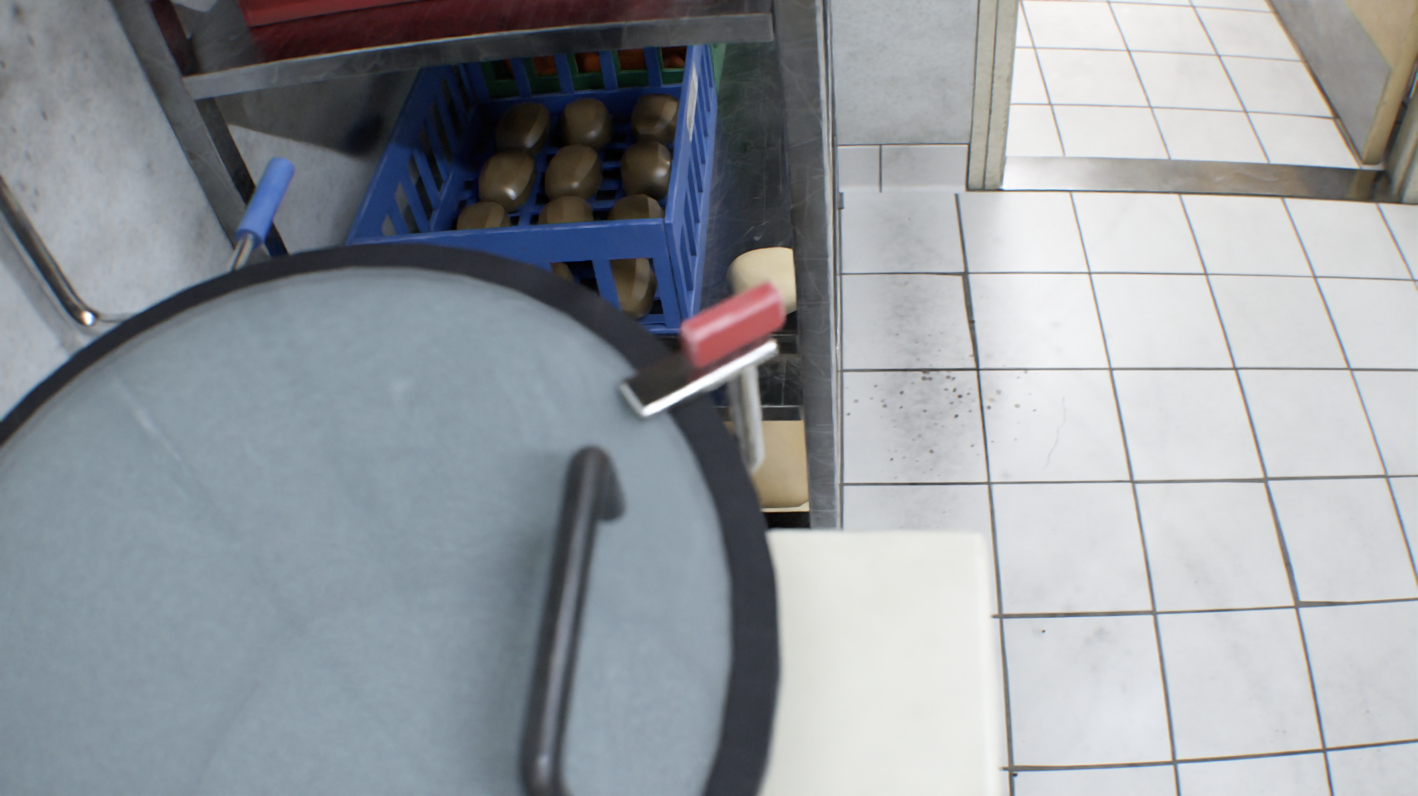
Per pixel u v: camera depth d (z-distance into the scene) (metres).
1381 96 1.791
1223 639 1.353
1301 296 1.715
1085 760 1.279
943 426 1.627
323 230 1.020
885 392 1.680
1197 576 1.417
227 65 0.705
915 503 1.547
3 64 0.551
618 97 1.244
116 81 0.673
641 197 1.087
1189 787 1.234
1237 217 1.849
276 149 0.919
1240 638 1.350
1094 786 1.256
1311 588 1.379
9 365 0.578
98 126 0.657
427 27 0.692
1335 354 1.629
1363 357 1.618
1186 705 1.303
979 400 1.651
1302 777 1.215
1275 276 1.751
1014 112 2.092
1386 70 1.754
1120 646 1.369
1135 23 2.277
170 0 0.678
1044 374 1.668
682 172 0.945
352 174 1.081
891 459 1.599
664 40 0.673
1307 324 1.675
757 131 1.221
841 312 1.795
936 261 1.847
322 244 1.019
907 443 1.615
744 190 1.157
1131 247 1.824
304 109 0.968
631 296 1.002
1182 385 1.625
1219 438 1.555
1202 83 2.115
